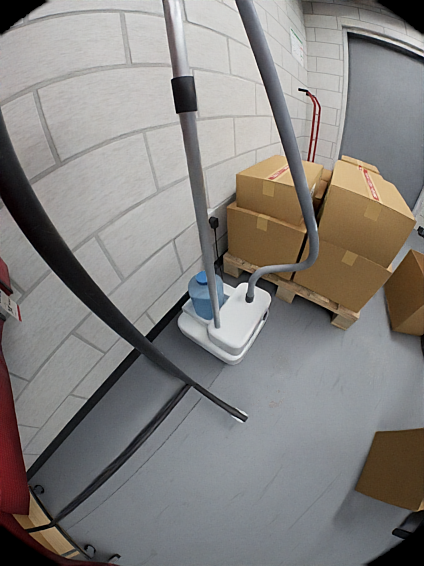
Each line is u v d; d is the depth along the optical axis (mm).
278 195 633
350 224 495
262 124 845
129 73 247
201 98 462
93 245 444
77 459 456
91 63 163
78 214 370
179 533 255
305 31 534
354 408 545
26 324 328
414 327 628
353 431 477
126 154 396
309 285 809
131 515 300
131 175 443
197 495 401
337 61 678
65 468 402
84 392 584
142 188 496
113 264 531
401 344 664
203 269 1021
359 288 621
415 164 1003
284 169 701
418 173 1037
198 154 218
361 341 742
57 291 393
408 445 216
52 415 446
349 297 685
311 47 685
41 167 239
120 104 295
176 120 451
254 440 550
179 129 481
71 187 322
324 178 1050
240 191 725
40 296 351
